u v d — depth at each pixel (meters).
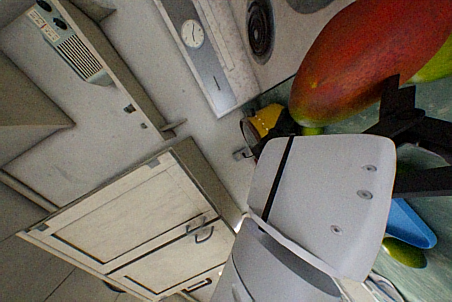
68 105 0.550
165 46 0.514
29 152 0.600
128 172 0.392
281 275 0.061
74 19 0.355
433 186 0.055
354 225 0.058
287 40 0.283
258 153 0.164
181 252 0.540
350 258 0.055
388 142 0.066
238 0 0.371
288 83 0.347
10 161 0.605
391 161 0.062
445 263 0.212
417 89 0.146
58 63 0.494
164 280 0.599
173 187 0.417
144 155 0.673
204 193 0.456
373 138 0.070
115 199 0.407
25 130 0.466
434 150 0.064
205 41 0.460
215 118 0.645
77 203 0.392
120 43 0.494
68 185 0.685
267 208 0.084
